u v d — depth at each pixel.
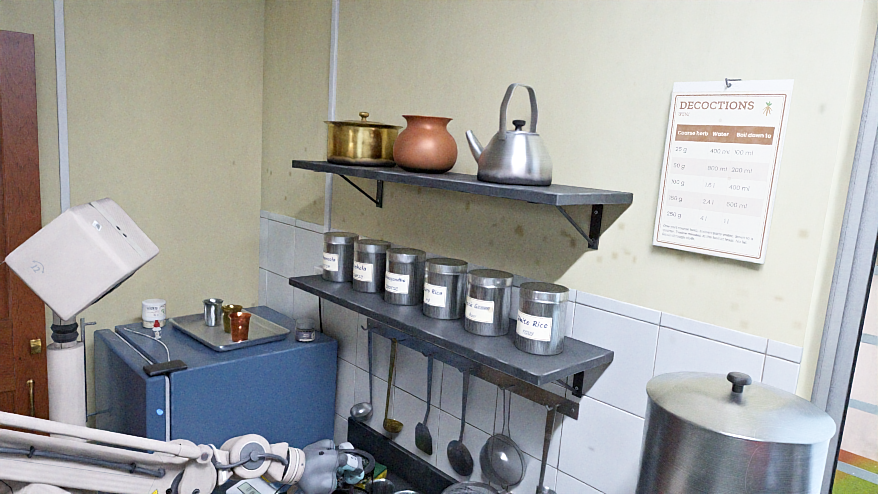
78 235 0.895
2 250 1.834
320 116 2.118
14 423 0.746
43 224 1.977
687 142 1.178
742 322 1.148
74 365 0.997
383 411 1.966
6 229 1.825
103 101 2.032
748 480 0.840
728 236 1.133
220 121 2.305
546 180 1.295
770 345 1.112
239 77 2.325
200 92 2.238
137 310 2.218
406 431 1.888
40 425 0.765
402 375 1.883
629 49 1.275
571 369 1.239
